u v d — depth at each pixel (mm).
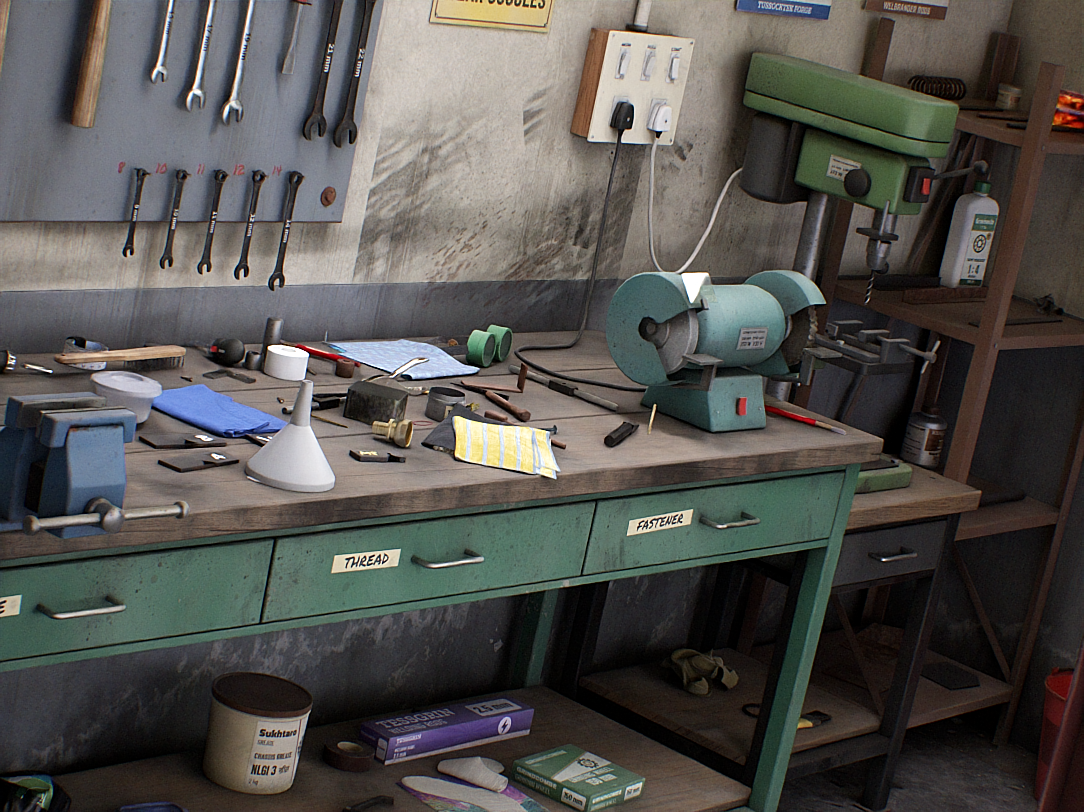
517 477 3743
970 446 5156
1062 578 5623
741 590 5534
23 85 3697
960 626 5799
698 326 4196
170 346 3941
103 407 3034
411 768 4415
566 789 4390
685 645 5440
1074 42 5537
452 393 4001
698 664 5089
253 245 4165
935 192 5626
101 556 3220
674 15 4777
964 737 5702
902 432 5828
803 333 4391
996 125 5106
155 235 4002
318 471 3470
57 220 3822
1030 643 5620
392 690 4769
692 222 5010
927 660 5722
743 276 5189
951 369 5783
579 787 4391
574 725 4777
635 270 4924
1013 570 5703
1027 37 5612
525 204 4630
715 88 4935
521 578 3855
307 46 4090
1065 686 5470
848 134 4776
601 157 4746
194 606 3359
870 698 5391
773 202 4950
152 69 3850
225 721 4148
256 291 4202
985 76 5637
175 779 4162
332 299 4339
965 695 5534
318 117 4129
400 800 4271
